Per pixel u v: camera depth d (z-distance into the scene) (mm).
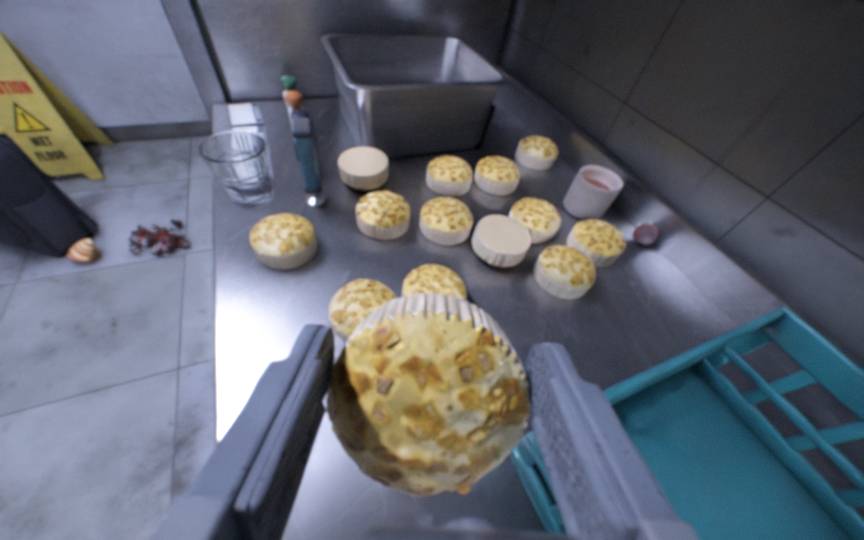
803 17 397
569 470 103
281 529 87
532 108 808
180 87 1866
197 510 67
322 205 564
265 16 662
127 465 992
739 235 506
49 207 1292
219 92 730
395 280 483
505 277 513
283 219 470
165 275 1422
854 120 380
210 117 761
